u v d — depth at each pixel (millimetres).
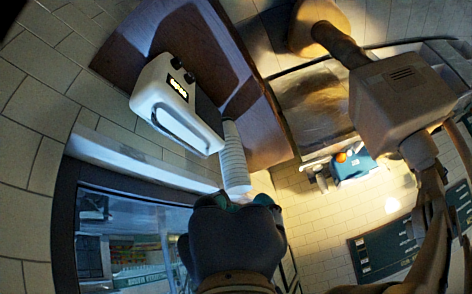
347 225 1300
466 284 63
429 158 389
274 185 1658
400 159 1247
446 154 1025
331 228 1346
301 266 1339
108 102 259
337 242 1290
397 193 1190
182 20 209
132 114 330
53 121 130
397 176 1226
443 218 162
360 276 1099
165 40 235
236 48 306
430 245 108
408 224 268
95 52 211
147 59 256
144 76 220
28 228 66
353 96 549
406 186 1167
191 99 296
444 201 189
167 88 222
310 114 1072
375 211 1235
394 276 984
